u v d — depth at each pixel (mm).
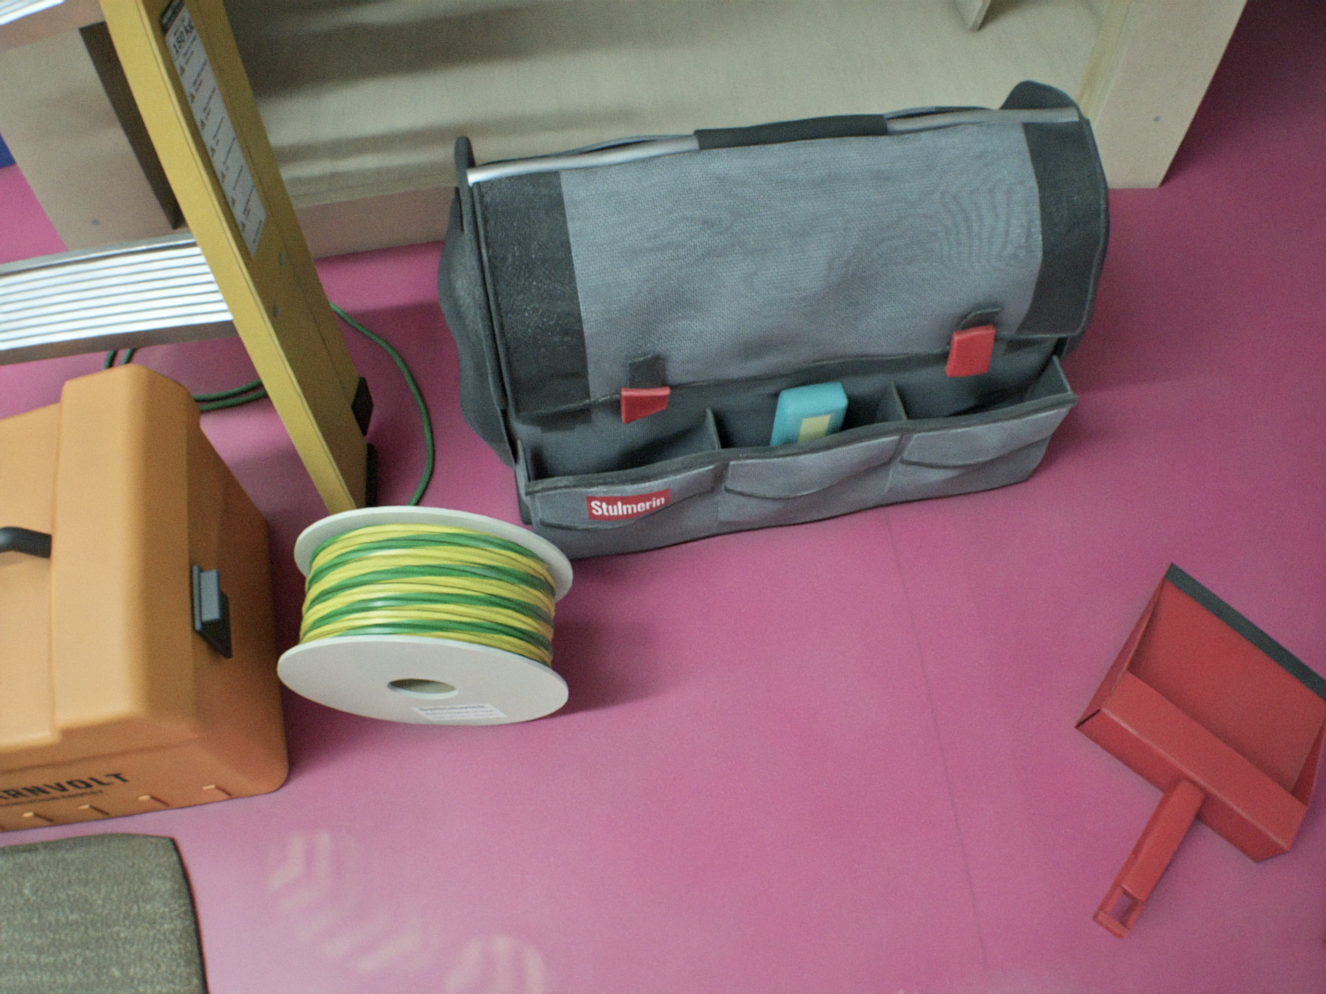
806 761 871
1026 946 803
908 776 866
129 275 729
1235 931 801
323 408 835
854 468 859
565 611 926
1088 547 962
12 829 806
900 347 796
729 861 834
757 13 1164
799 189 720
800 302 742
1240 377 1054
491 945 800
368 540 737
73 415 701
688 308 741
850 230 730
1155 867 780
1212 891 818
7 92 784
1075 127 733
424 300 1071
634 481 816
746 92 1101
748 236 720
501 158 1051
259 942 791
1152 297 1097
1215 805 809
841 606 933
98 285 727
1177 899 816
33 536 652
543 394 770
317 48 1135
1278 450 1015
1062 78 1135
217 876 813
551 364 735
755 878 828
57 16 501
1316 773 820
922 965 797
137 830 826
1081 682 904
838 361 803
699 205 707
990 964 797
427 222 1077
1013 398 939
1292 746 871
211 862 818
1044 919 812
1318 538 971
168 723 635
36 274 730
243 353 1041
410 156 1052
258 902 806
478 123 1074
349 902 810
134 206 965
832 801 857
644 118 1079
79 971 758
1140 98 1031
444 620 714
